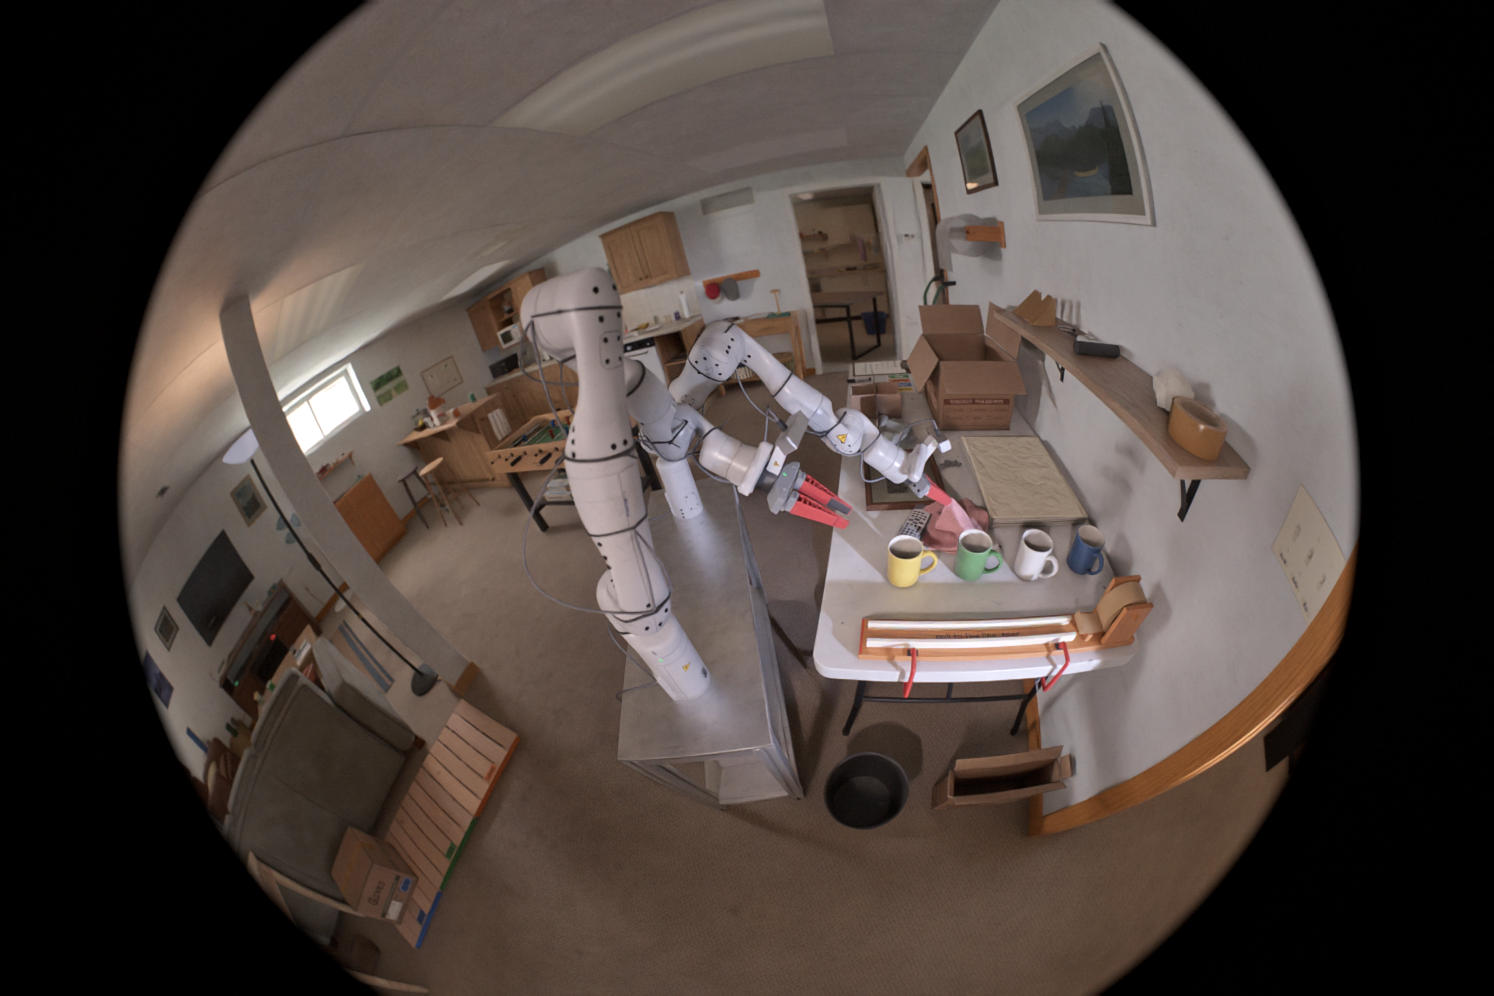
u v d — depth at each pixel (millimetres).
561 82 631
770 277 3594
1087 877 346
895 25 458
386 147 442
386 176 593
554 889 736
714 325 676
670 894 750
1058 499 816
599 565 2259
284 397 1939
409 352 3599
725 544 1052
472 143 757
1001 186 899
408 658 1815
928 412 1412
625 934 602
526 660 1720
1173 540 397
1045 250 774
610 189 2209
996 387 1023
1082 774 512
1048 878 437
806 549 1993
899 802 778
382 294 1806
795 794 949
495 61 367
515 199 1607
